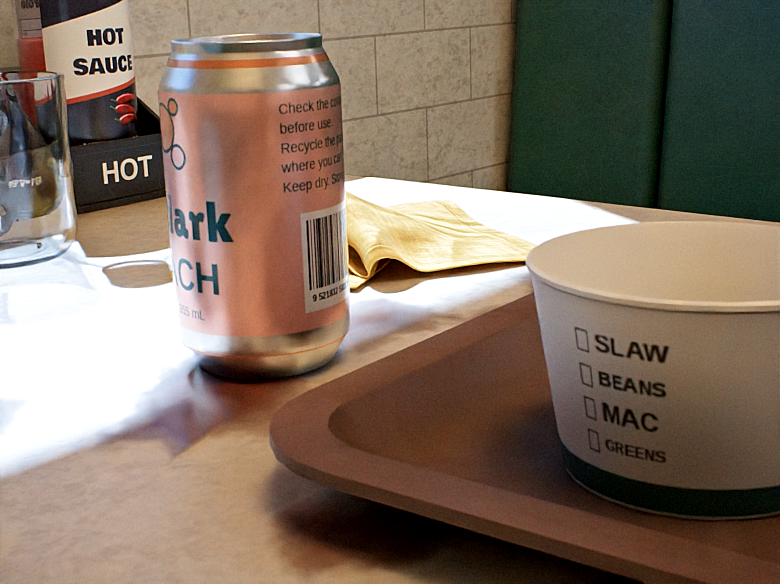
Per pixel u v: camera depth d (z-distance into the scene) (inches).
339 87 17.03
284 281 16.68
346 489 11.84
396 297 21.59
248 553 12.19
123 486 13.90
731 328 11.43
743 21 43.94
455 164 49.93
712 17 44.69
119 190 31.07
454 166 49.90
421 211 26.97
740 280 14.78
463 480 11.67
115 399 16.80
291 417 13.48
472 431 14.92
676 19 45.74
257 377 17.22
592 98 48.35
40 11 29.87
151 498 13.56
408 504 11.38
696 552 10.10
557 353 12.85
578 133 48.95
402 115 46.85
